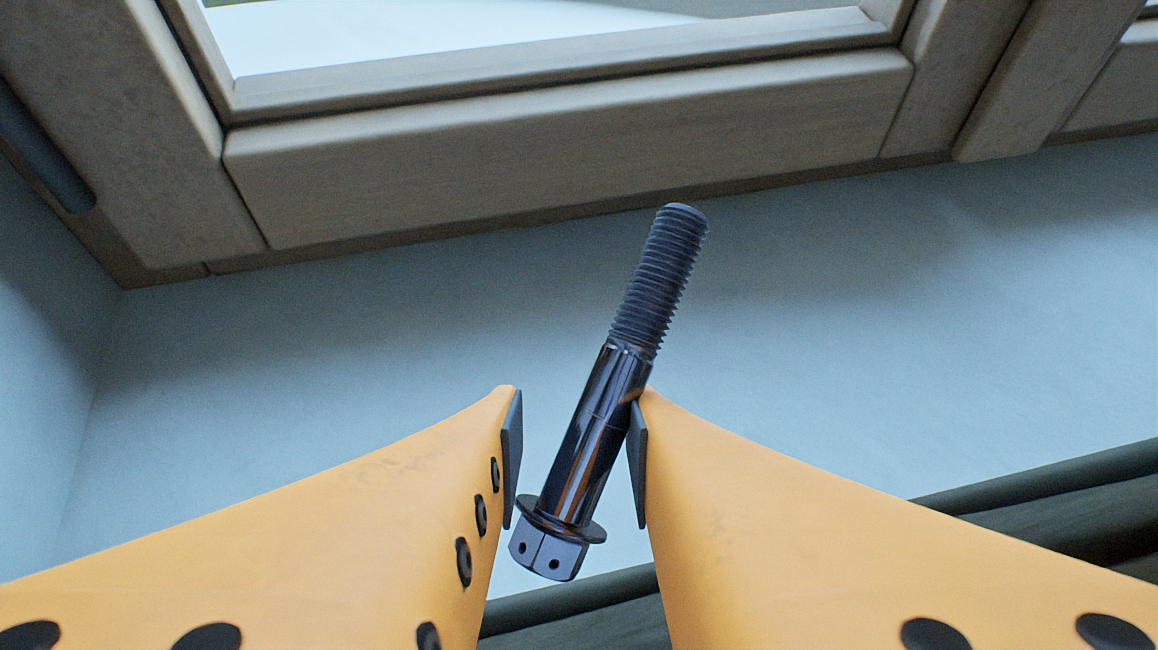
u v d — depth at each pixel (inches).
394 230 11.51
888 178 14.62
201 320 12.01
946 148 13.12
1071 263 13.04
